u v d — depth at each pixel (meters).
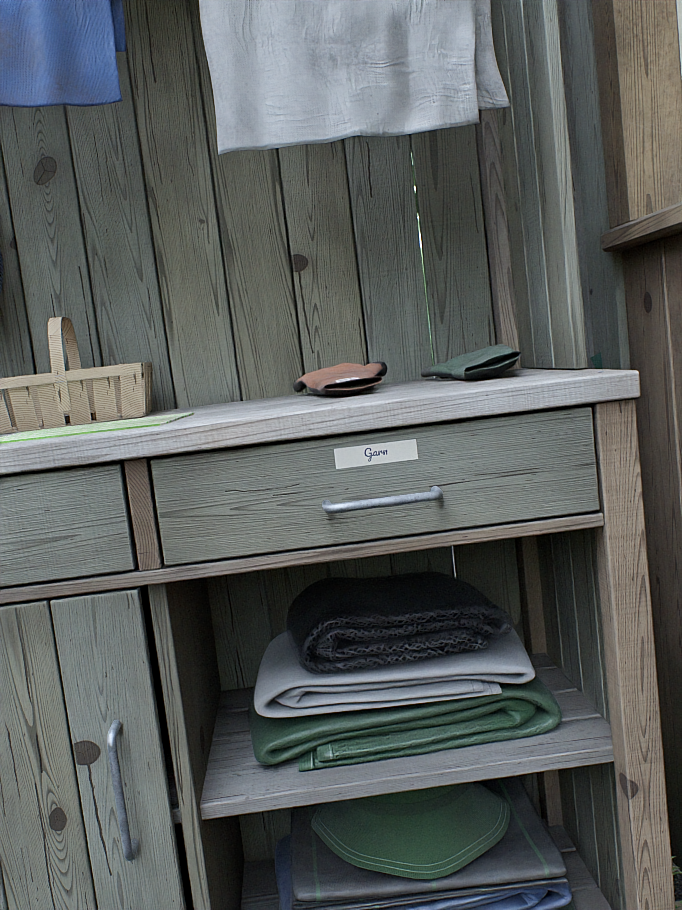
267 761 1.109
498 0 1.251
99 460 0.951
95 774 0.998
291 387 1.386
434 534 0.996
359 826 1.206
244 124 1.028
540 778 1.475
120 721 0.993
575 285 1.106
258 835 1.459
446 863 1.158
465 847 1.173
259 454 0.970
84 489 0.962
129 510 1.017
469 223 1.377
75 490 0.962
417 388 1.140
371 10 1.006
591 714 1.180
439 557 1.430
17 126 1.320
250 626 1.422
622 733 1.034
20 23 1.001
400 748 1.130
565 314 1.127
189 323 1.366
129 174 1.337
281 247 1.363
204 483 0.970
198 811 1.043
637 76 1.258
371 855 1.168
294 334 1.378
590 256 1.480
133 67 1.322
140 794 1.004
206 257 1.357
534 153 1.174
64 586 0.974
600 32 1.307
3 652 0.977
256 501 0.975
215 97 1.030
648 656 1.022
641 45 1.254
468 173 1.369
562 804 1.444
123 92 1.324
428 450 0.982
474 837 1.186
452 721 1.133
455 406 0.969
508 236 1.350
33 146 1.324
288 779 1.097
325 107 1.031
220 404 1.349
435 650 1.194
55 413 1.202
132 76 1.323
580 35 1.405
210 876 1.073
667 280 1.224
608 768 1.179
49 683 0.984
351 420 0.964
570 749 1.089
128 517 0.975
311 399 1.178
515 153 1.260
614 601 1.013
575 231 1.100
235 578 1.412
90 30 1.005
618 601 1.013
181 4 1.317
